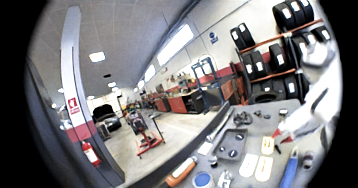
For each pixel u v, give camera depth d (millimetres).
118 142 2619
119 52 3605
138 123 1637
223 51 2343
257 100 1368
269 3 978
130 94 11980
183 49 3506
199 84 3005
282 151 179
